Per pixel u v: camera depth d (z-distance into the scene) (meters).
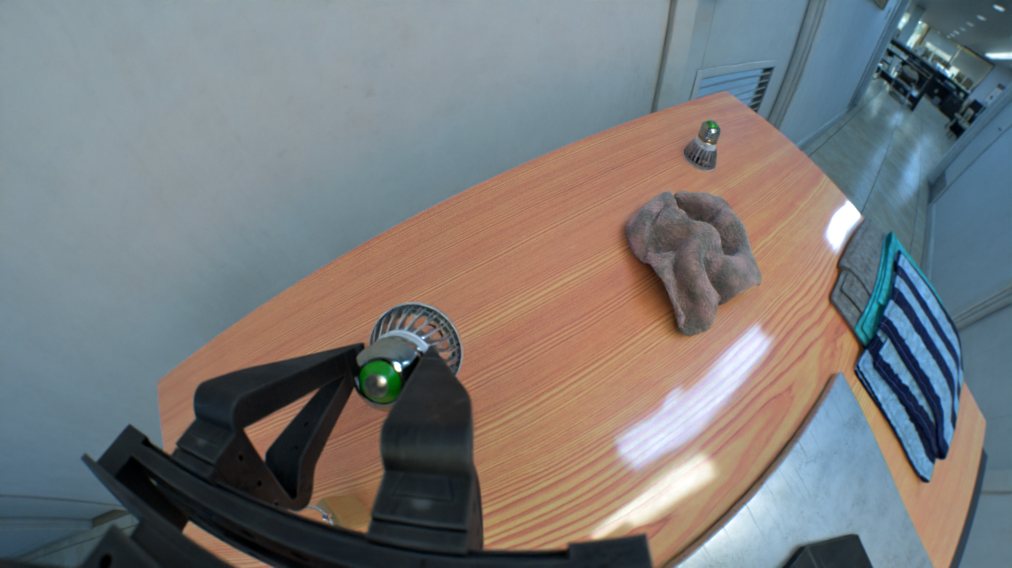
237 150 0.281
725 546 0.164
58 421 0.244
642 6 0.368
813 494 0.161
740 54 0.621
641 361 0.268
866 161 1.455
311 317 0.319
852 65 0.991
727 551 0.161
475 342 0.292
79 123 0.117
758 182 0.355
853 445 0.169
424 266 0.335
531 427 0.253
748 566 0.147
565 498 0.222
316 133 0.327
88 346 0.256
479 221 0.356
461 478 0.063
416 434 0.065
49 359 0.193
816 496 0.159
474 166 0.495
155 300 0.323
